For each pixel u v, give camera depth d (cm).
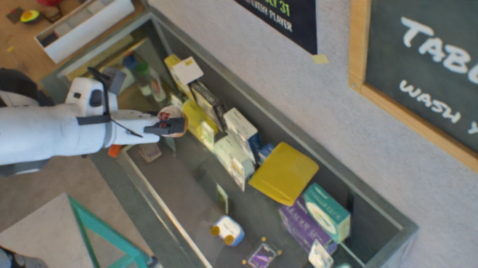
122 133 69.8
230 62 118.9
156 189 168.8
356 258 137.5
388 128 70.8
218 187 150.0
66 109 63.9
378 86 63.1
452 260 83.8
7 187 238.0
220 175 166.2
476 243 71.6
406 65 54.6
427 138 59.8
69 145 63.5
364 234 113.9
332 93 79.4
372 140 78.4
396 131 69.3
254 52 98.6
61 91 133.8
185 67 126.7
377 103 64.7
